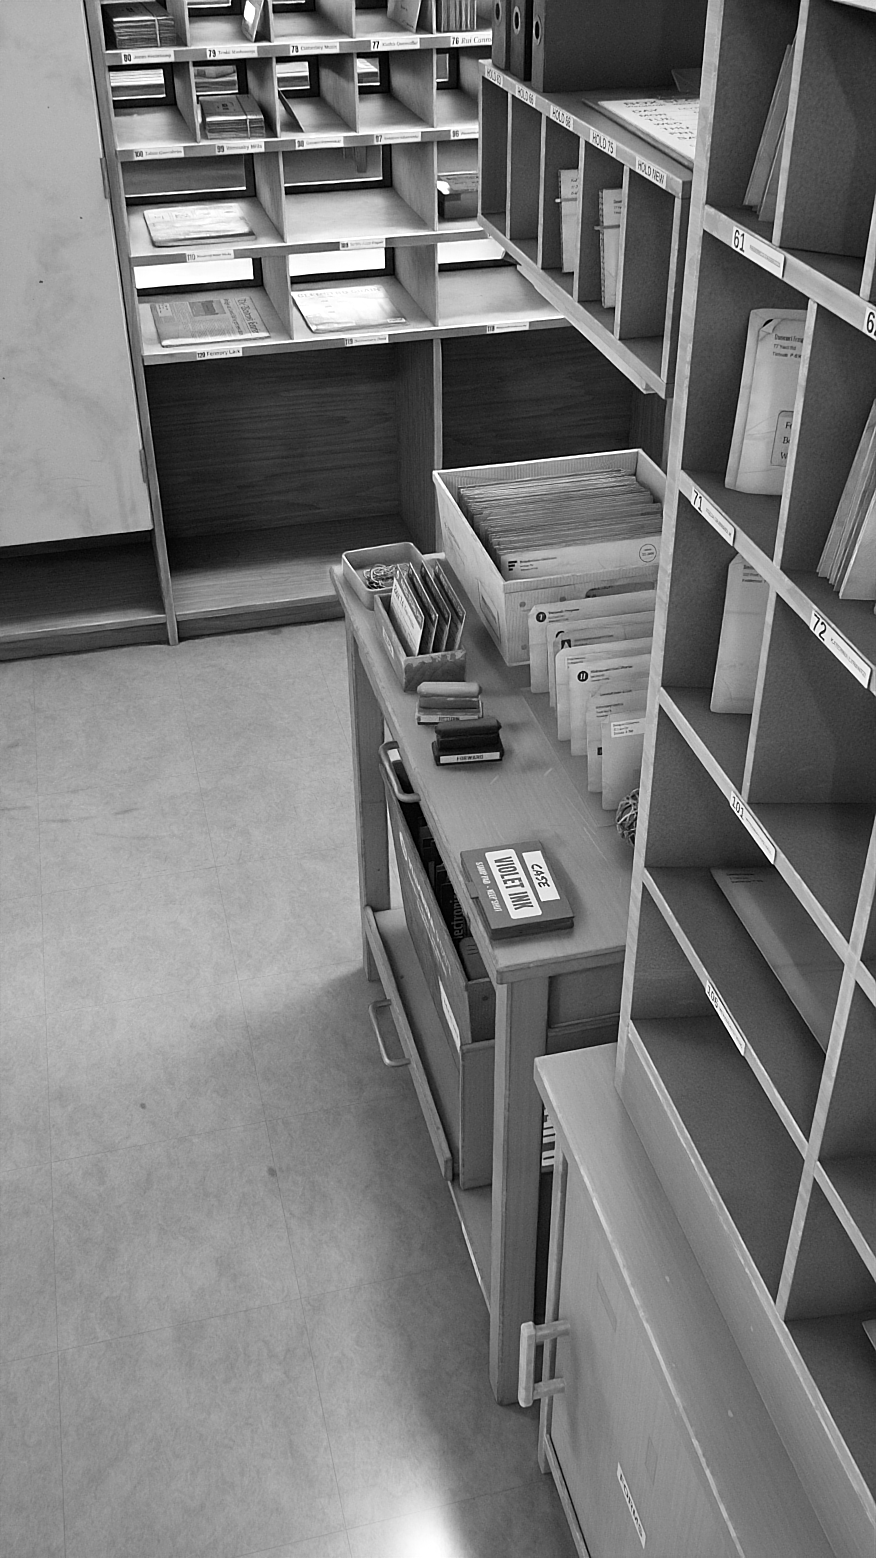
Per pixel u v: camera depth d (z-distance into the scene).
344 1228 1.934
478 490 1.899
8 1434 1.700
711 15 0.783
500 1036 1.393
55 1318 1.826
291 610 3.287
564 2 1.428
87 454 2.923
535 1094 1.421
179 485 3.429
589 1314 1.348
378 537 3.489
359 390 3.404
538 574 1.751
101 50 2.542
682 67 1.487
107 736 2.929
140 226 2.921
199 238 2.797
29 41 2.494
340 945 2.399
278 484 3.487
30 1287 1.864
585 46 1.455
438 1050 1.992
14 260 2.685
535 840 1.419
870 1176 0.869
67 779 2.805
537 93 1.470
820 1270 0.941
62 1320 1.824
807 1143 0.884
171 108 2.948
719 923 1.061
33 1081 2.158
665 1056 1.169
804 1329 0.963
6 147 2.577
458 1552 1.581
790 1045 0.958
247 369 3.313
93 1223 1.945
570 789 1.518
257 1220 1.946
